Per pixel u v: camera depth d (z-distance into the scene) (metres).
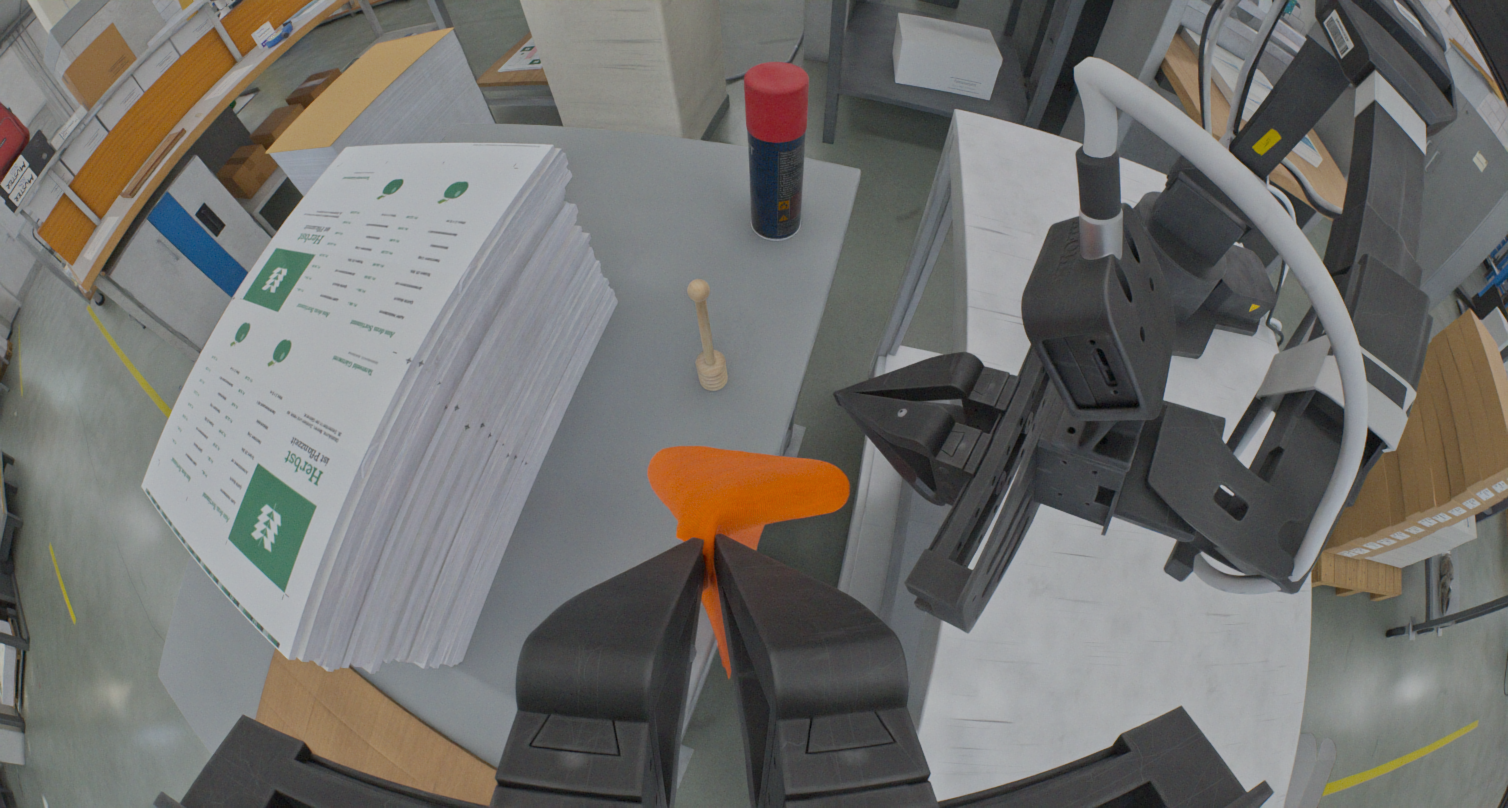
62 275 1.756
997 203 0.504
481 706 0.273
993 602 0.328
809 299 0.393
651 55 1.247
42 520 1.231
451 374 0.230
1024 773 0.262
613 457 0.348
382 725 0.260
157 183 1.079
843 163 1.624
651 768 0.060
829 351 1.300
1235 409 0.364
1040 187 0.514
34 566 1.081
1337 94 0.130
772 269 0.409
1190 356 0.394
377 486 0.195
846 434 1.195
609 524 0.326
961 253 0.502
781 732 0.058
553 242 0.297
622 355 0.384
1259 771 0.194
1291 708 0.212
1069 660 0.297
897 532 0.908
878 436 0.239
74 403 1.620
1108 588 0.317
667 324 0.393
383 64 1.033
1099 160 0.081
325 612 0.166
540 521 0.330
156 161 1.081
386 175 0.280
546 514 0.332
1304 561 0.079
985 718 0.289
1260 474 0.111
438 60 1.075
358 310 0.226
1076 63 1.597
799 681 0.061
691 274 0.414
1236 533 0.103
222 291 1.564
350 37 3.145
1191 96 0.626
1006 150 0.546
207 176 1.325
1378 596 0.623
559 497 0.337
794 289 0.399
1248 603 0.278
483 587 0.302
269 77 3.241
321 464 0.188
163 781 0.715
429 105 1.113
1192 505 0.117
